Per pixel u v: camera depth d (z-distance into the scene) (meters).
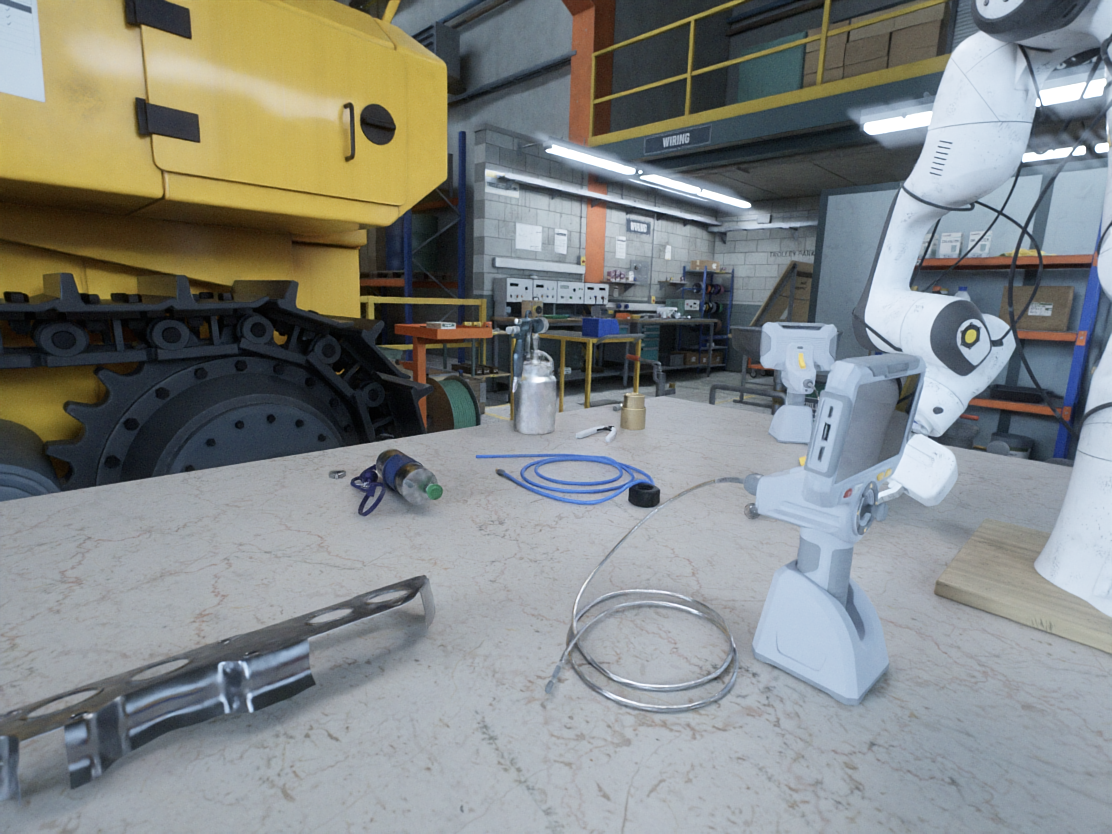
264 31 1.344
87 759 0.337
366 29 1.547
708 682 0.458
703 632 0.528
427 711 0.415
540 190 6.981
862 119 3.538
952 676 0.476
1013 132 0.688
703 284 9.102
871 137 5.221
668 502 0.587
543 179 6.988
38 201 1.385
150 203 1.377
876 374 0.393
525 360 6.988
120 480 1.430
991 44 0.677
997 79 0.677
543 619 0.541
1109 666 0.499
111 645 0.478
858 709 0.432
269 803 0.336
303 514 0.772
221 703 0.395
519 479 0.956
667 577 0.632
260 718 0.402
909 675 0.475
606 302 7.767
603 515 0.809
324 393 1.772
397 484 0.801
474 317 6.783
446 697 0.430
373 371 1.831
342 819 0.327
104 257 1.586
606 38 7.380
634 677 0.461
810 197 8.703
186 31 1.236
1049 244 3.389
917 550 0.724
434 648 0.490
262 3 1.333
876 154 6.308
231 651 0.419
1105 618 0.545
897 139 5.395
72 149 1.151
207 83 1.280
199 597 0.556
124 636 0.490
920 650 0.510
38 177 1.124
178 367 1.506
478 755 0.376
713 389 2.240
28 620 0.510
